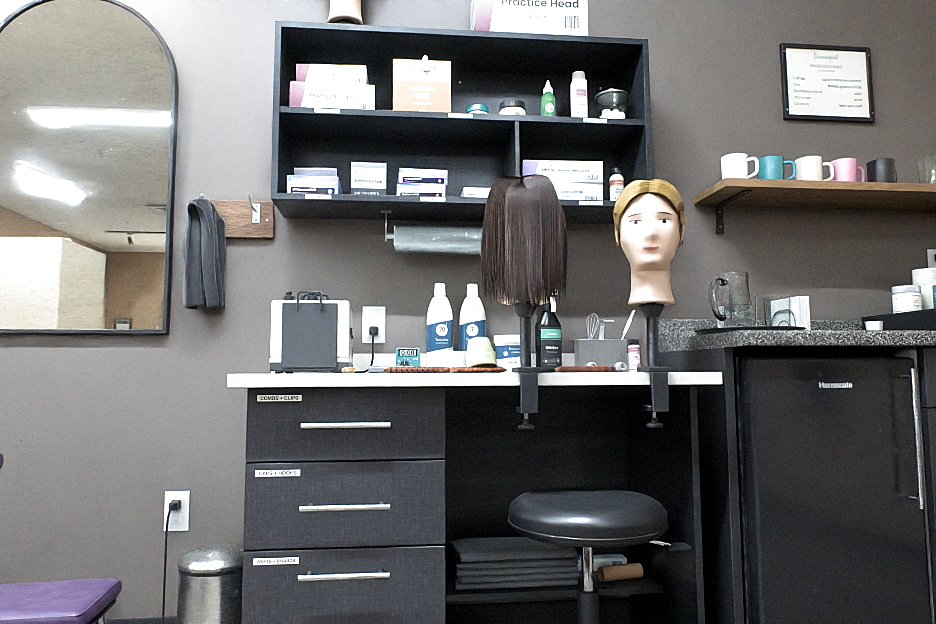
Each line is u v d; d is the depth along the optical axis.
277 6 2.126
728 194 2.087
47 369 1.950
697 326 2.148
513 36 1.956
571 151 2.175
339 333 1.769
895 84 2.333
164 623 1.915
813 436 1.641
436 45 1.999
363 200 1.864
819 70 2.297
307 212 1.995
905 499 1.651
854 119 2.285
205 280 1.917
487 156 2.144
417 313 2.080
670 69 2.248
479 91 2.161
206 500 1.963
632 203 1.561
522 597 1.768
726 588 1.674
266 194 2.066
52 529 1.911
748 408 1.645
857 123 2.303
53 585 1.742
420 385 1.505
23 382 1.940
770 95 2.278
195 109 2.067
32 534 1.904
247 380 1.466
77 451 1.938
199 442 1.976
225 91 2.082
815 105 2.283
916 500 1.624
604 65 2.133
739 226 2.221
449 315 1.986
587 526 1.371
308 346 1.750
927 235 2.291
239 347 2.014
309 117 1.906
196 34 2.090
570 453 2.067
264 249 2.049
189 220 1.921
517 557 1.802
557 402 2.078
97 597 1.680
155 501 1.947
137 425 1.962
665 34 2.258
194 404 1.984
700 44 2.268
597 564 1.955
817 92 2.289
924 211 2.298
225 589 1.728
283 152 1.939
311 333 1.754
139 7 2.079
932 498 1.652
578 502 1.482
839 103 2.293
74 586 1.733
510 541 1.930
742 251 2.213
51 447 1.931
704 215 2.211
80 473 1.933
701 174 2.224
